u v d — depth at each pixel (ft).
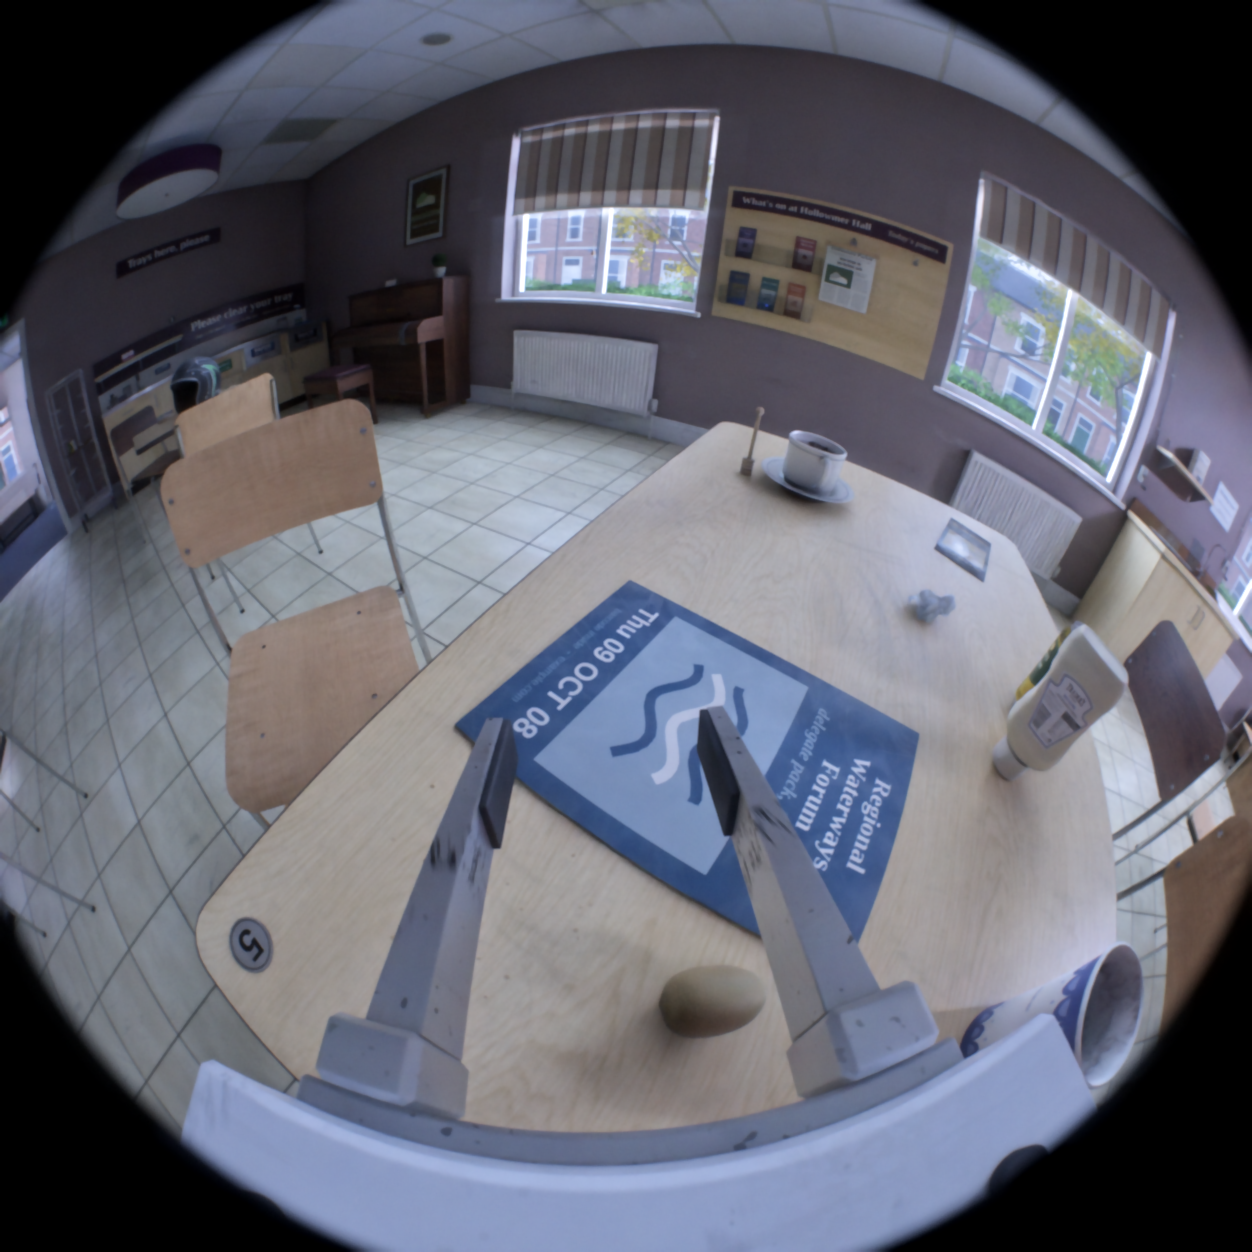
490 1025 0.483
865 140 3.271
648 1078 0.431
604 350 8.214
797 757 0.933
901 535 1.865
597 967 0.590
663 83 3.716
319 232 8.743
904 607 1.422
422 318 8.642
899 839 0.777
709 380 7.949
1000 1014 0.341
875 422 6.825
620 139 5.077
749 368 7.420
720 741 0.320
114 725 2.598
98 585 4.206
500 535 5.859
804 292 5.894
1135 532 4.005
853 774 0.900
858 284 5.246
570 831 0.786
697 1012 0.435
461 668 1.057
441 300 8.096
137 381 5.918
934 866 0.716
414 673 2.194
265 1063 1.069
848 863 0.736
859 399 6.731
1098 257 2.005
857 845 0.766
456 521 6.064
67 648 3.005
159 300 5.336
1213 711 0.687
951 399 5.736
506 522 6.118
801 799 0.852
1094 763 0.874
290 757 1.699
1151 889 1.626
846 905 0.666
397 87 3.379
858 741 0.970
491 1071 0.414
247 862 0.583
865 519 1.927
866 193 4.087
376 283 9.519
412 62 2.508
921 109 2.123
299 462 1.960
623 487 7.213
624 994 0.555
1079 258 2.355
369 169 6.668
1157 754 1.142
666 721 0.988
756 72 2.933
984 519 6.355
